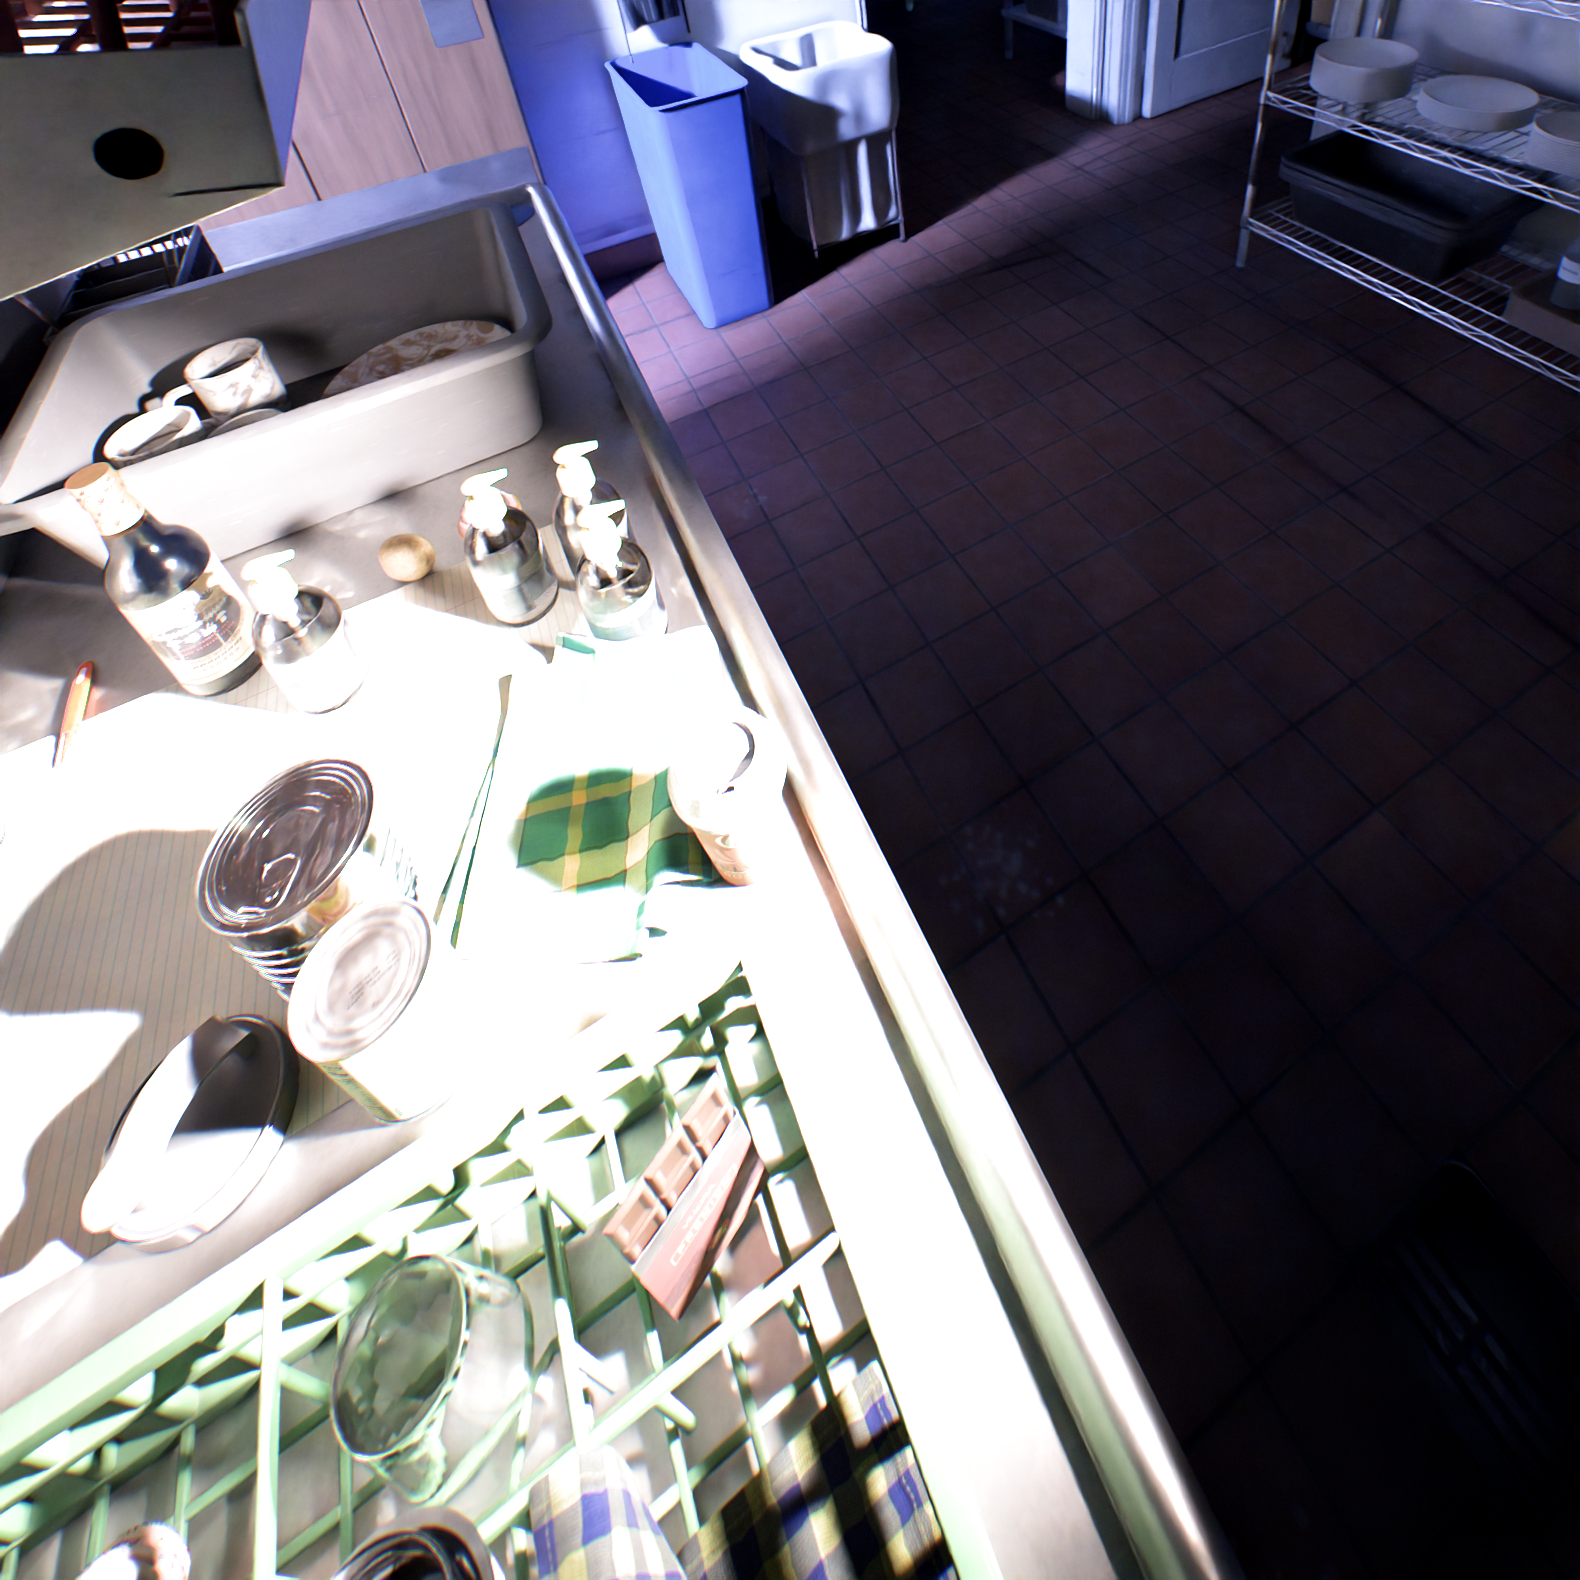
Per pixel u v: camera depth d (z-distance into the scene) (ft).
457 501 3.122
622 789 2.173
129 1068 1.813
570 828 2.106
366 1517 1.321
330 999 1.613
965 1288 1.456
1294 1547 2.808
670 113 7.589
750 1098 1.652
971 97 13.450
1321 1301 3.223
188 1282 1.547
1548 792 4.573
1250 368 7.581
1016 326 8.412
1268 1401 3.048
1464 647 5.279
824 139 8.826
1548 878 4.256
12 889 2.138
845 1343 1.392
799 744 2.179
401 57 7.468
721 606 2.566
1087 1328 1.358
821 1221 1.536
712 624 2.588
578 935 1.925
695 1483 1.295
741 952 1.614
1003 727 5.135
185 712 2.505
